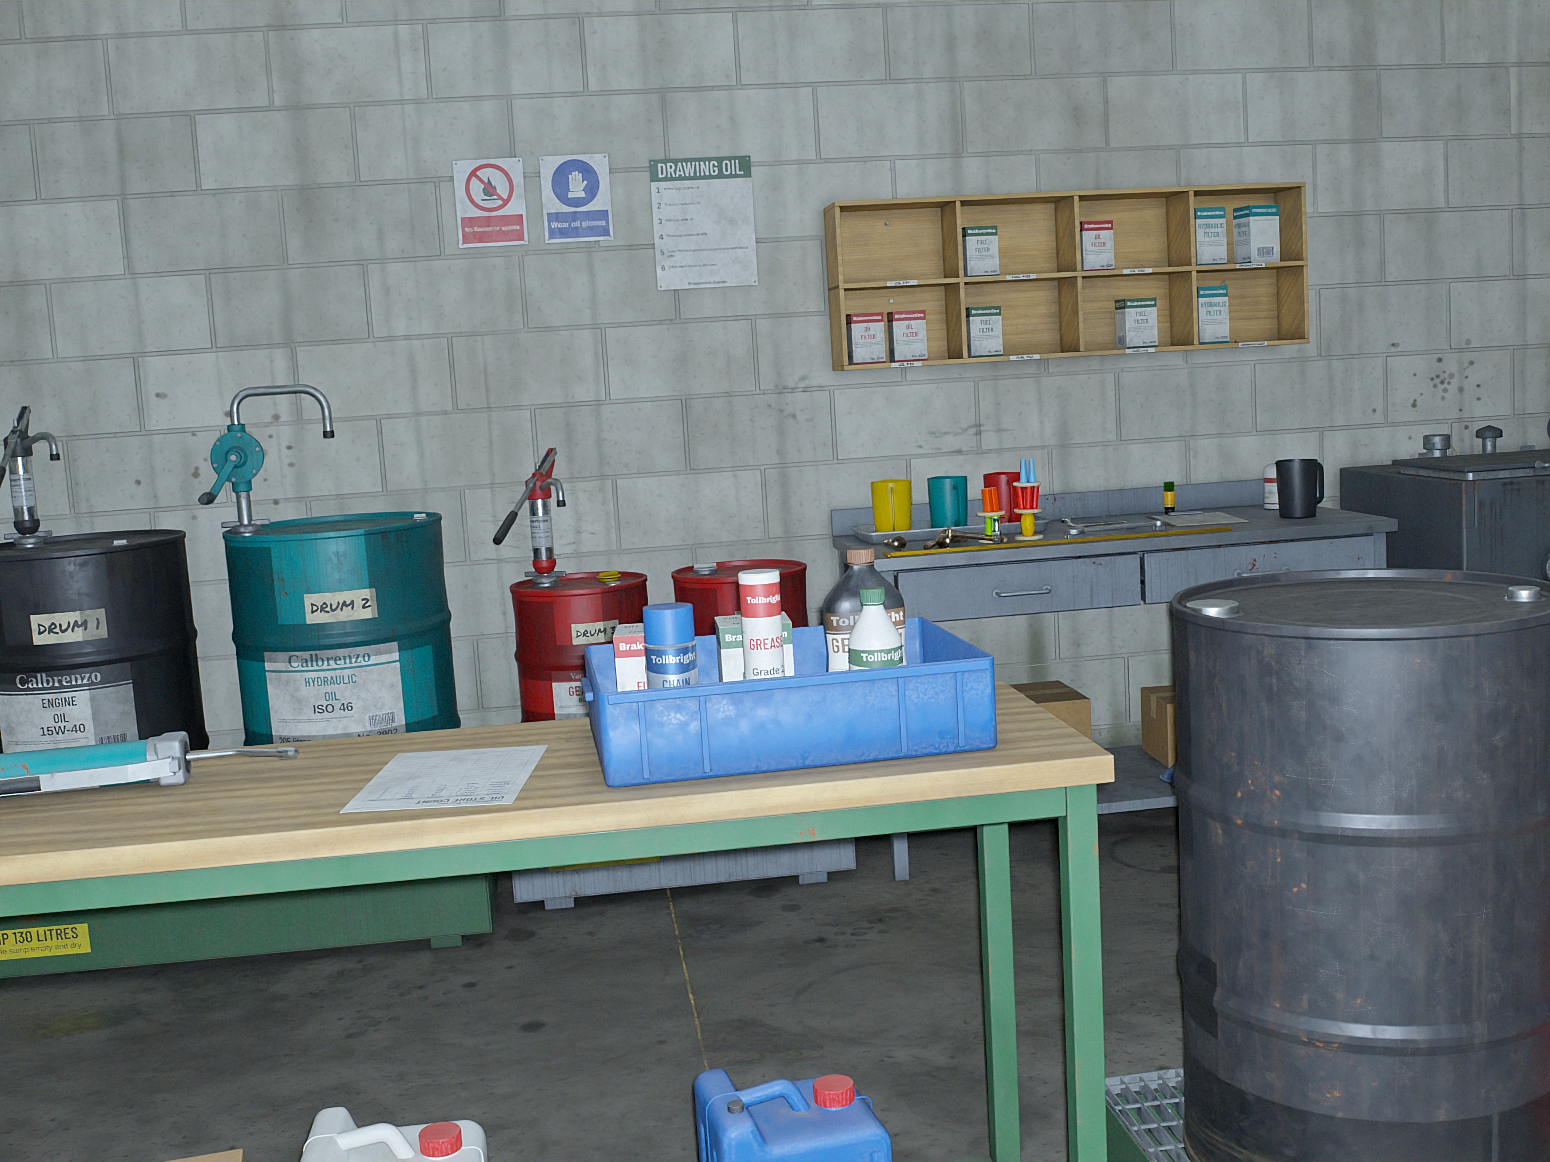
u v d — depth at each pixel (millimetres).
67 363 4516
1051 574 4313
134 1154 3007
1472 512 4355
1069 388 4916
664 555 4812
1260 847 2230
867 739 1989
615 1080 3227
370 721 4089
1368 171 4961
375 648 4079
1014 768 1943
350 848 1847
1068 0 4776
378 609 4076
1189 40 4836
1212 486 4996
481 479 4712
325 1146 2035
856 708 1982
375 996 3753
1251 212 4761
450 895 4038
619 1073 3259
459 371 4667
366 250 4590
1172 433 4977
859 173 4752
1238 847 2262
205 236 4526
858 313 4654
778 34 4671
